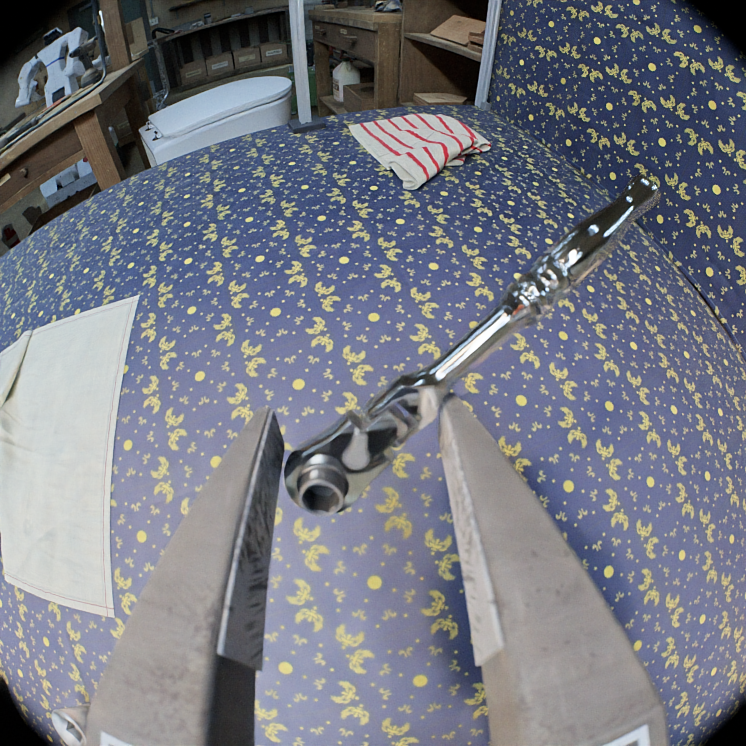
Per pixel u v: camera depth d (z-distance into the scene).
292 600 0.226
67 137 0.695
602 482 0.267
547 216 0.443
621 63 0.314
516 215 0.438
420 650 0.208
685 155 0.312
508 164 0.515
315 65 1.716
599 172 0.491
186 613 0.059
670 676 0.165
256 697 0.184
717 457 0.271
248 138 0.564
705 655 0.165
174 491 0.261
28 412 0.286
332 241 0.400
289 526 0.253
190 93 2.950
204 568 0.069
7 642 0.149
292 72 1.881
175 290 0.367
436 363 0.108
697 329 0.357
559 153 0.553
